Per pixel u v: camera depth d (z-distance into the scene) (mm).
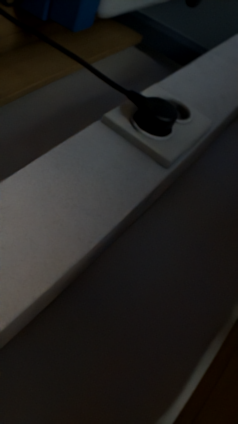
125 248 436
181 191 507
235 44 570
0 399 321
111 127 375
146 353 364
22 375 336
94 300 391
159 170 351
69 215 303
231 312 404
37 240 284
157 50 702
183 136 372
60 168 332
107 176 335
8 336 273
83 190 321
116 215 310
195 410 282
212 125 412
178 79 462
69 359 351
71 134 542
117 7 494
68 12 475
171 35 672
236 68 515
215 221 484
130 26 713
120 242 440
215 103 443
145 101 357
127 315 386
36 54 596
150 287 410
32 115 555
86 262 314
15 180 317
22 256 274
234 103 452
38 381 335
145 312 391
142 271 421
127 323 380
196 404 291
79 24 481
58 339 361
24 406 320
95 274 410
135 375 349
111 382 342
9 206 300
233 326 365
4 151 502
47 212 301
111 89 630
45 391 330
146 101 357
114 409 327
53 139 530
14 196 306
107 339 367
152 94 410
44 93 593
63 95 597
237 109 470
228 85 478
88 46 640
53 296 303
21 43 604
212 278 428
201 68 493
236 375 264
